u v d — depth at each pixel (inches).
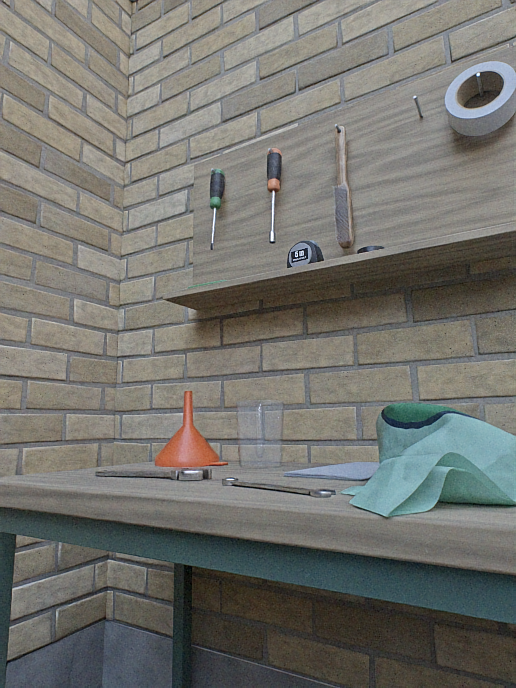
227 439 43.09
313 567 17.52
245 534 18.32
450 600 15.03
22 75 45.85
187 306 45.13
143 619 44.88
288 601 37.69
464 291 34.14
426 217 35.47
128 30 59.46
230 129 48.29
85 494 23.27
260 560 18.69
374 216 37.66
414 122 37.07
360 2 42.45
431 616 32.20
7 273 42.37
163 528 20.58
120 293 53.26
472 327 33.65
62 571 44.04
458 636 31.15
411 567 15.77
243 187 45.09
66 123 49.60
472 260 33.36
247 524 18.34
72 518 24.64
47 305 45.54
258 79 47.50
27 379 43.03
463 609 14.81
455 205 34.48
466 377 33.22
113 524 23.07
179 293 41.64
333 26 43.57
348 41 42.53
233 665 39.26
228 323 44.77
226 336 44.66
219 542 19.79
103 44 55.52
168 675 42.44
